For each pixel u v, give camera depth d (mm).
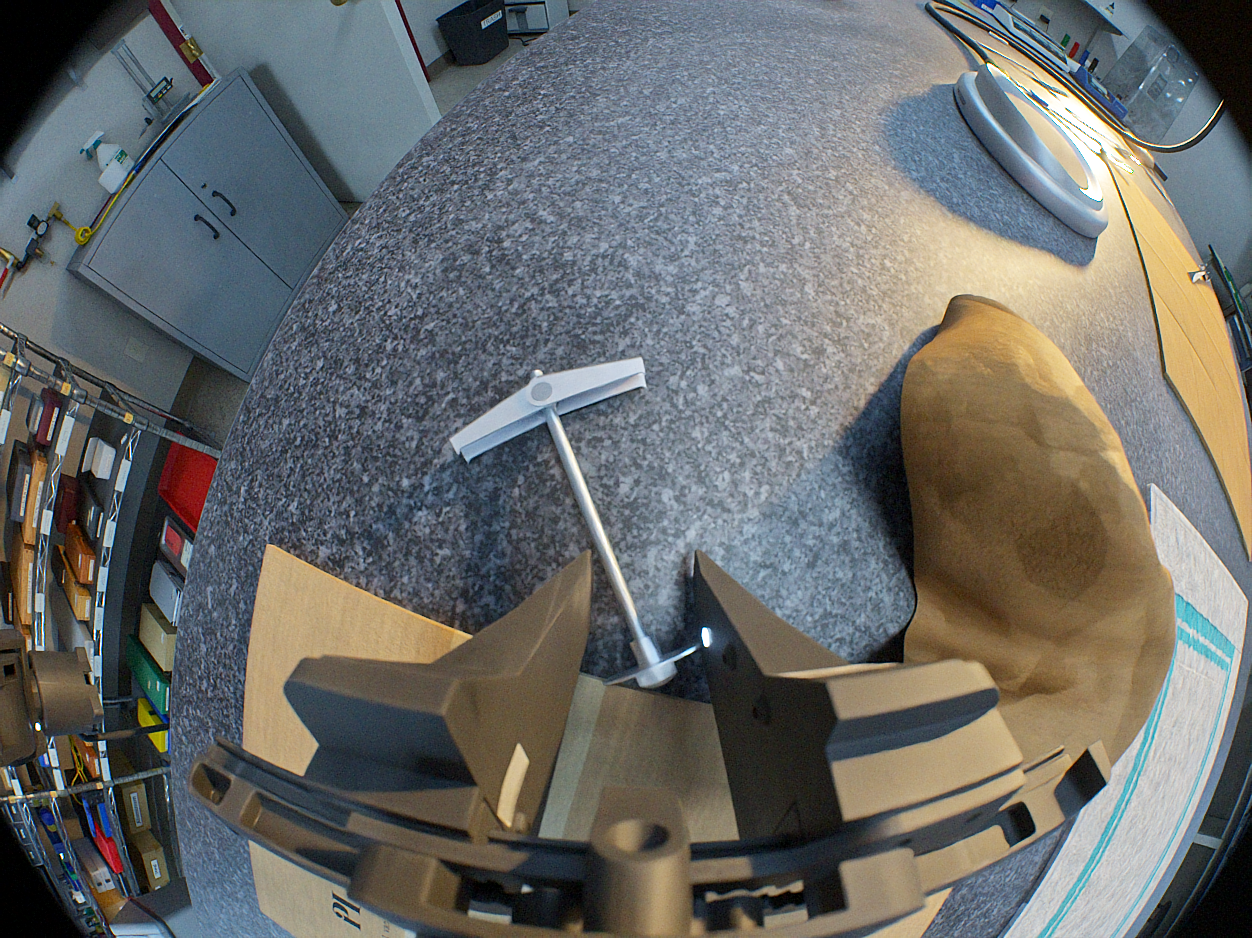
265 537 139
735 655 83
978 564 96
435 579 134
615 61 192
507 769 64
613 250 156
